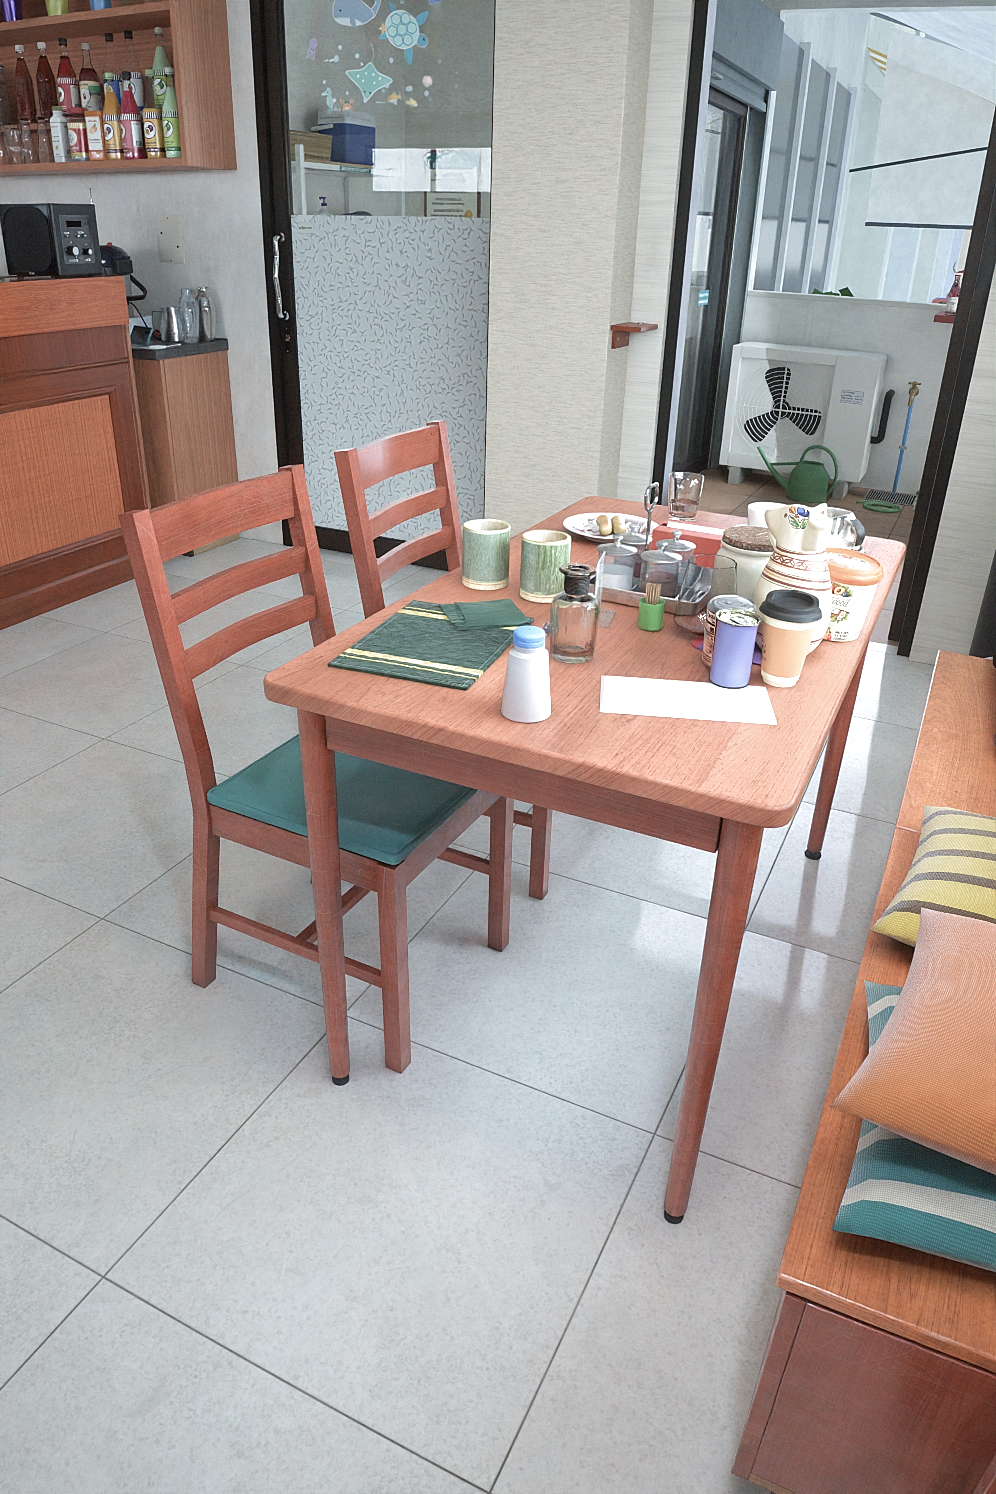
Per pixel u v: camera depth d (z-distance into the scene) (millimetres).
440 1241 1413
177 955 1950
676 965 1969
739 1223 1451
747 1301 1340
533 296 3266
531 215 3157
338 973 1551
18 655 3250
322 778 1378
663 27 2943
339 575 4062
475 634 1455
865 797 2579
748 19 4443
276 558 1744
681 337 3388
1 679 3079
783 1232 1438
